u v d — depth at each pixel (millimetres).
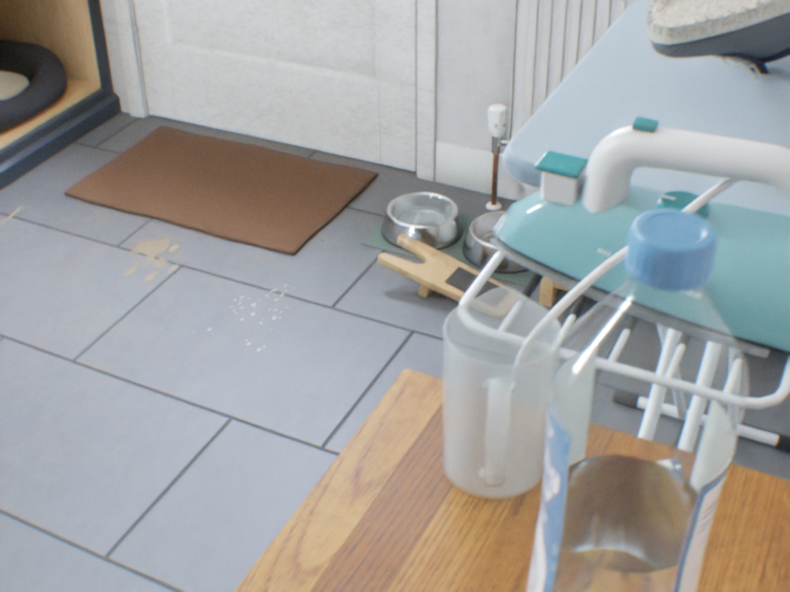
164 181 2826
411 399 713
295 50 2813
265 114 2971
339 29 2717
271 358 2212
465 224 2639
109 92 3158
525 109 2491
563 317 2325
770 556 595
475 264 2481
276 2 2755
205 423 2047
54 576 1730
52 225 2659
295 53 2820
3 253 2553
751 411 2063
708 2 1095
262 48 2859
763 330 783
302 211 2688
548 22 2344
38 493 1888
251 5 2795
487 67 2583
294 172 2858
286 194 2761
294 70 2845
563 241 858
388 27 2646
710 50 1078
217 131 3082
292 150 2977
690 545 442
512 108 2511
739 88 1156
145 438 2012
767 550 599
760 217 815
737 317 789
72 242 2591
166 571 1743
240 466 1951
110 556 1768
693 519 429
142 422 2049
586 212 842
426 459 666
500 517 625
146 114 3170
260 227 2626
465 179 2773
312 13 2726
